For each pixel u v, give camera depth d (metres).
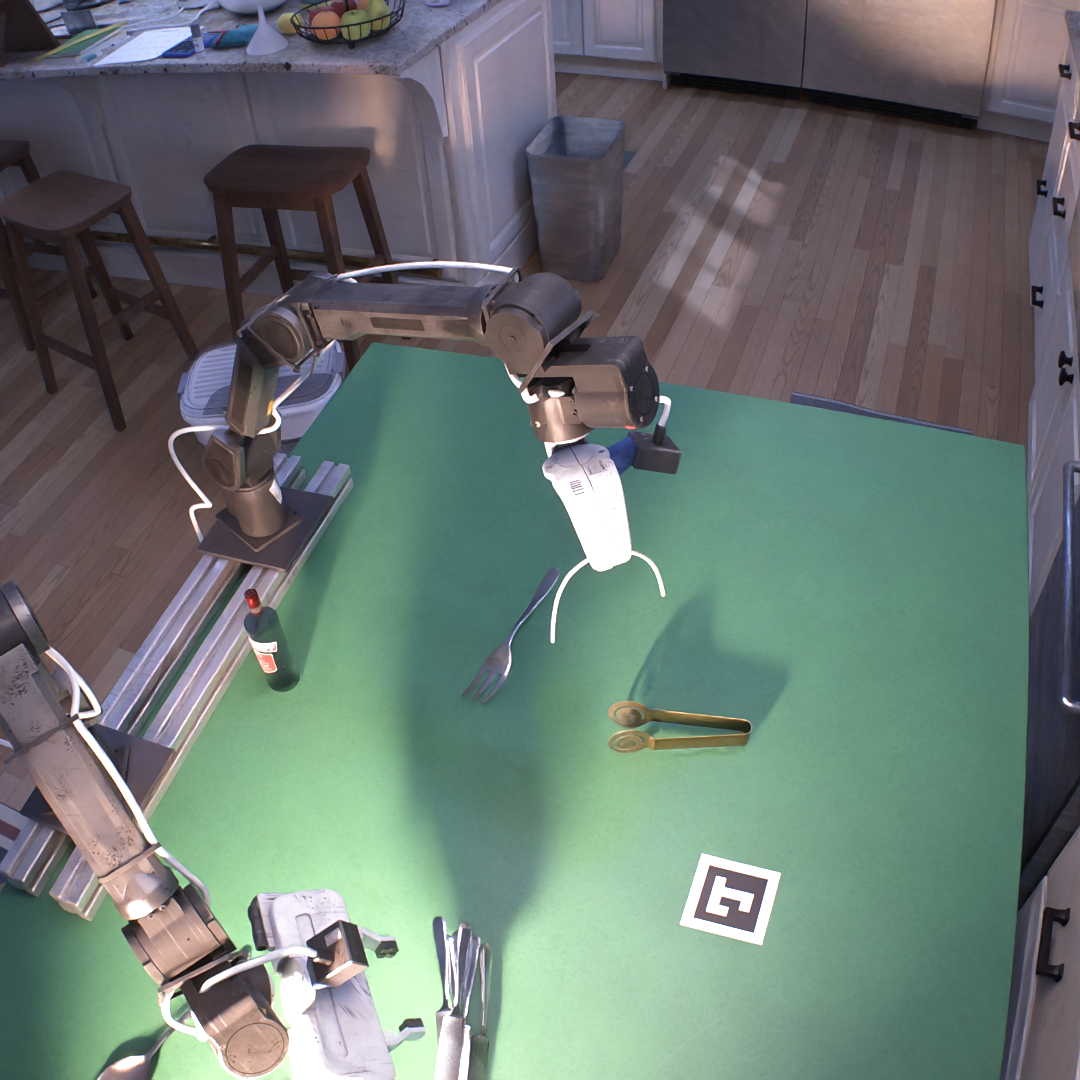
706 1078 0.865
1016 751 1.086
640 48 4.303
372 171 2.841
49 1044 0.895
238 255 3.267
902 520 1.348
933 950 0.934
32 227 2.480
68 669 0.785
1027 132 3.992
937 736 1.109
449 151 2.731
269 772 1.124
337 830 1.070
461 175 2.761
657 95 4.344
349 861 1.043
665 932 0.972
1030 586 2.021
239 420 1.166
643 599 1.276
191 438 2.795
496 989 0.939
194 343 2.956
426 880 1.025
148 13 2.886
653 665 1.205
